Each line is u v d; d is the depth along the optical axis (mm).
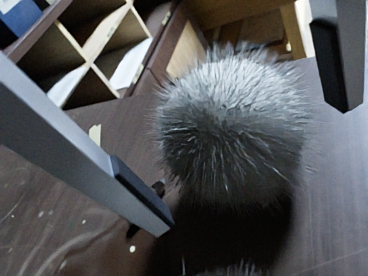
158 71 870
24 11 571
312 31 85
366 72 168
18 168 286
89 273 167
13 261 204
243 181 115
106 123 264
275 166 115
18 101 60
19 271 195
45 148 68
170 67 927
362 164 136
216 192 118
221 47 1472
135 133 233
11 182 275
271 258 128
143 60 846
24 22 569
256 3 1060
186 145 117
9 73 62
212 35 1522
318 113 165
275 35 1319
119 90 784
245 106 108
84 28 868
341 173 138
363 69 89
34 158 69
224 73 117
